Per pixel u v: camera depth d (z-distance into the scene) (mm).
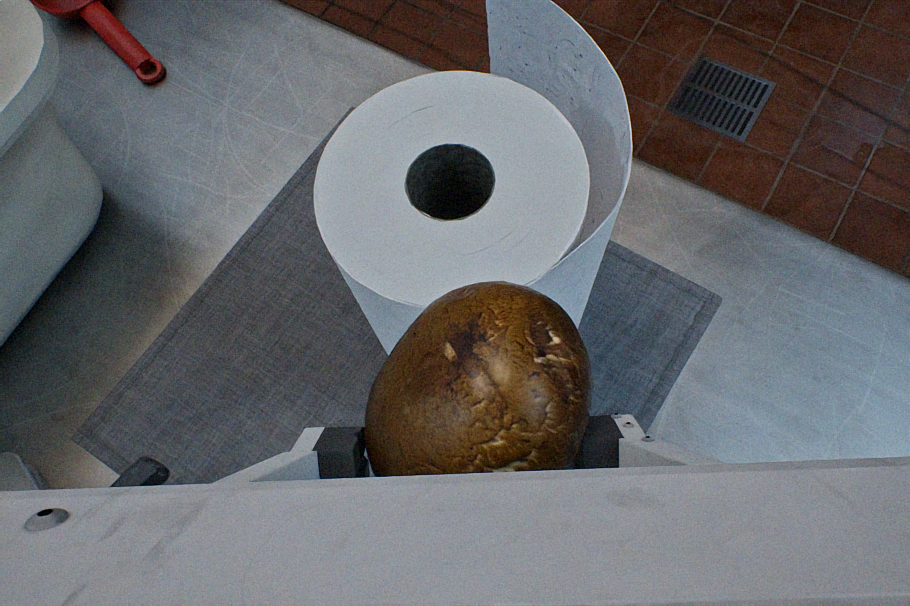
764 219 530
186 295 548
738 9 1736
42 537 101
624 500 102
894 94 1608
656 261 524
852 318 496
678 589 81
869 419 469
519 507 102
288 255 552
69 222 529
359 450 161
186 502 110
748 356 492
